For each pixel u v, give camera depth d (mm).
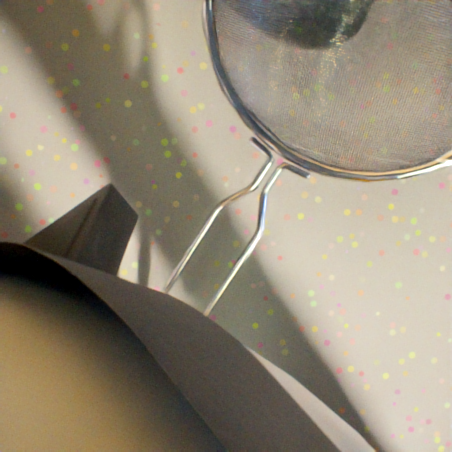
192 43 190
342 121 199
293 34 191
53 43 185
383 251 206
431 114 183
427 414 216
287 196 200
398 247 207
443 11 198
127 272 197
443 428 217
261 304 204
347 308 207
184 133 193
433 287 210
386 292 208
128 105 190
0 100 186
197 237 184
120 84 189
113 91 189
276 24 192
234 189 198
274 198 199
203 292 201
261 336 205
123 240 64
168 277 199
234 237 200
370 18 195
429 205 206
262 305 204
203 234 183
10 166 189
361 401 212
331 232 203
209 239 199
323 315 207
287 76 189
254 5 182
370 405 213
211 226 198
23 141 188
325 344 208
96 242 59
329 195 201
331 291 206
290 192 200
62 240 62
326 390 210
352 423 213
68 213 69
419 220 206
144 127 192
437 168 169
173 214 196
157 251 197
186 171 195
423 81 200
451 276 210
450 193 206
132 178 193
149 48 189
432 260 209
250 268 202
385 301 209
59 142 189
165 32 189
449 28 185
